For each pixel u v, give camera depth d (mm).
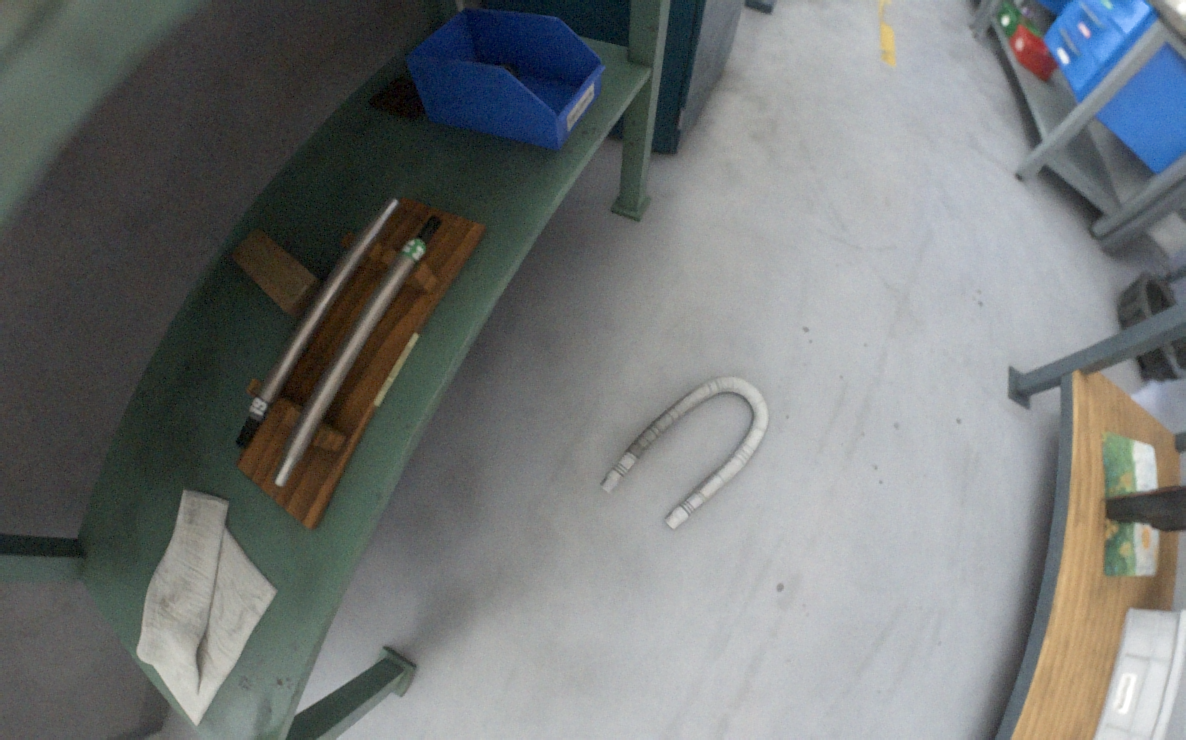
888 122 1196
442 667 666
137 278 410
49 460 310
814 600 715
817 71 1276
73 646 327
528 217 497
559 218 1003
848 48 1366
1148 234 936
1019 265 1010
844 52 1349
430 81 482
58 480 326
